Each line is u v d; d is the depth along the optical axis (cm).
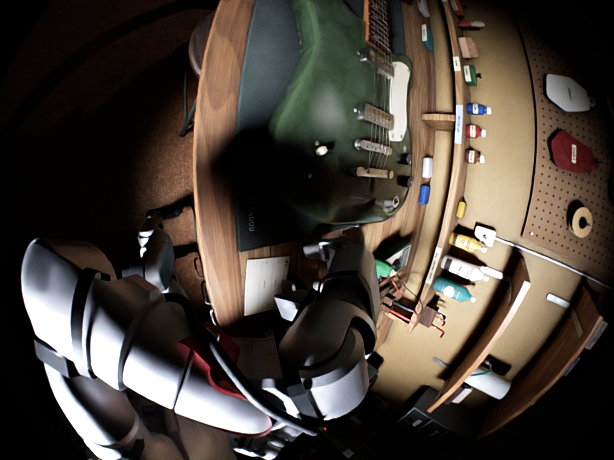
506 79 30.3
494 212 45.4
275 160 21.1
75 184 48.3
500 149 40.0
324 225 34.1
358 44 21.6
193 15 53.9
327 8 16.5
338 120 24.0
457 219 54.1
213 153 20.6
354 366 7.8
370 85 25.6
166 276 39.4
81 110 38.6
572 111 13.7
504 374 37.2
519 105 30.3
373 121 26.2
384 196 35.4
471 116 44.8
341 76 22.0
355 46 21.5
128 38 38.2
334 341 9.1
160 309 7.7
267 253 29.5
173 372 5.7
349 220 30.9
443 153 56.2
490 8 19.4
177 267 98.3
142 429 5.7
